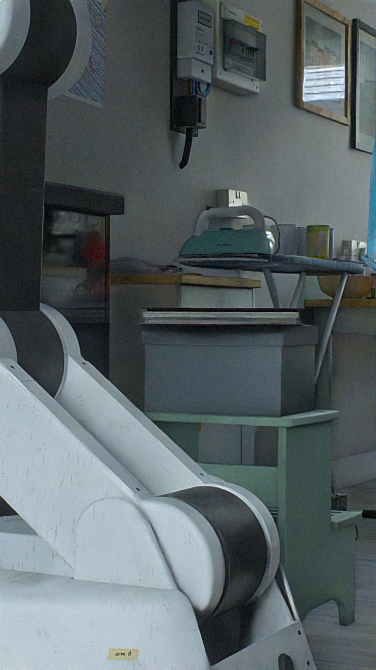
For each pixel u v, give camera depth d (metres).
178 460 1.654
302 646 1.638
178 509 1.475
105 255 2.536
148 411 2.762
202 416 2.699
